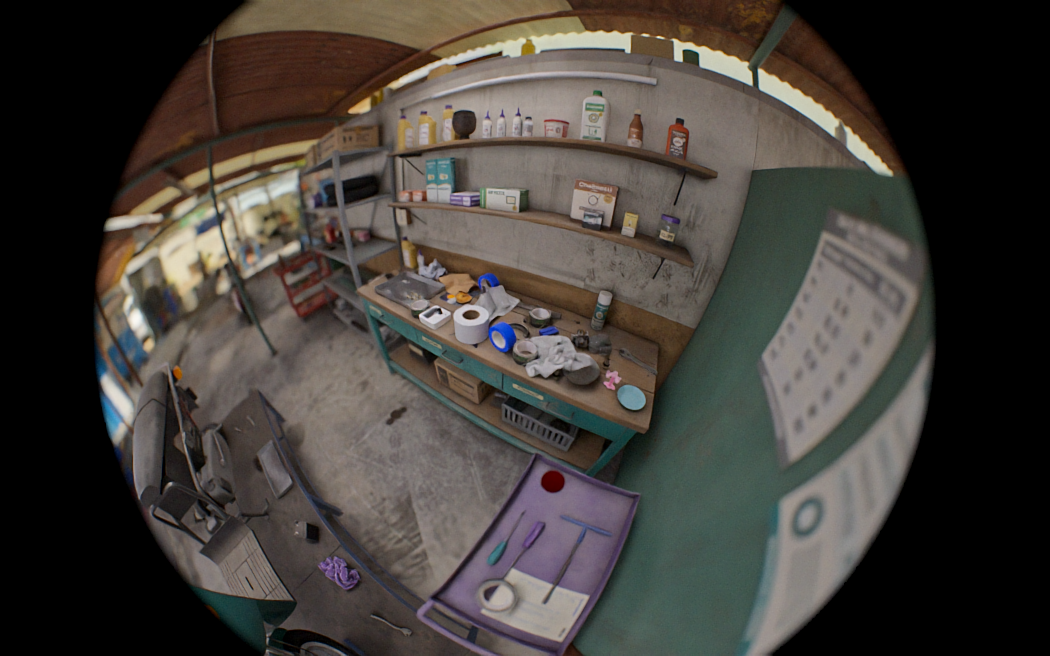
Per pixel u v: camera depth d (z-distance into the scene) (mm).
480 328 1010
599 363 985
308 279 2406
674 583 221
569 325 1193
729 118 430
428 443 1441
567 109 755
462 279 1485
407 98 1021
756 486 218
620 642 151
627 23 385
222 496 264
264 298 2789
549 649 198
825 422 119
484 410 1510
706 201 683
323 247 1729
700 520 315
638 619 194
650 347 1081
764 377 338
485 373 1076
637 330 1154
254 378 1524
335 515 879
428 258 1695
